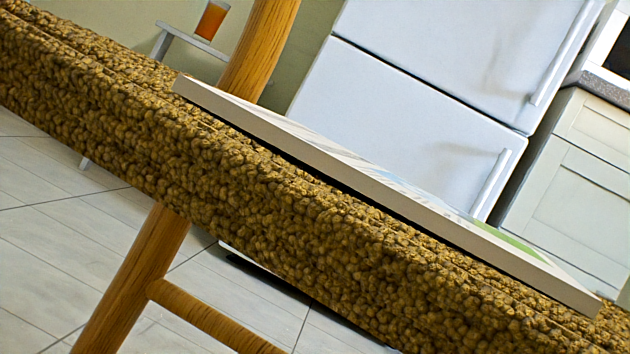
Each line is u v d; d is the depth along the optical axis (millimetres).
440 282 325
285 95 3173
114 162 384
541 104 2470
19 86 402
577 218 2560
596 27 2832
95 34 530
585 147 2544
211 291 2177
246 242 361
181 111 372
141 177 379
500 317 317
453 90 2484
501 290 345
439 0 2478
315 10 3157
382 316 339
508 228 2564
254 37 739
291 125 529
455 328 325
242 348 736
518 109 2475
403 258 331
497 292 322
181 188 373
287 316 2331
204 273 2318
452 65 2481
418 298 332
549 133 2570
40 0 3215
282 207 350
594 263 2553
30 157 2593
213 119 395
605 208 2554
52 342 1383
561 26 2460
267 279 2649
